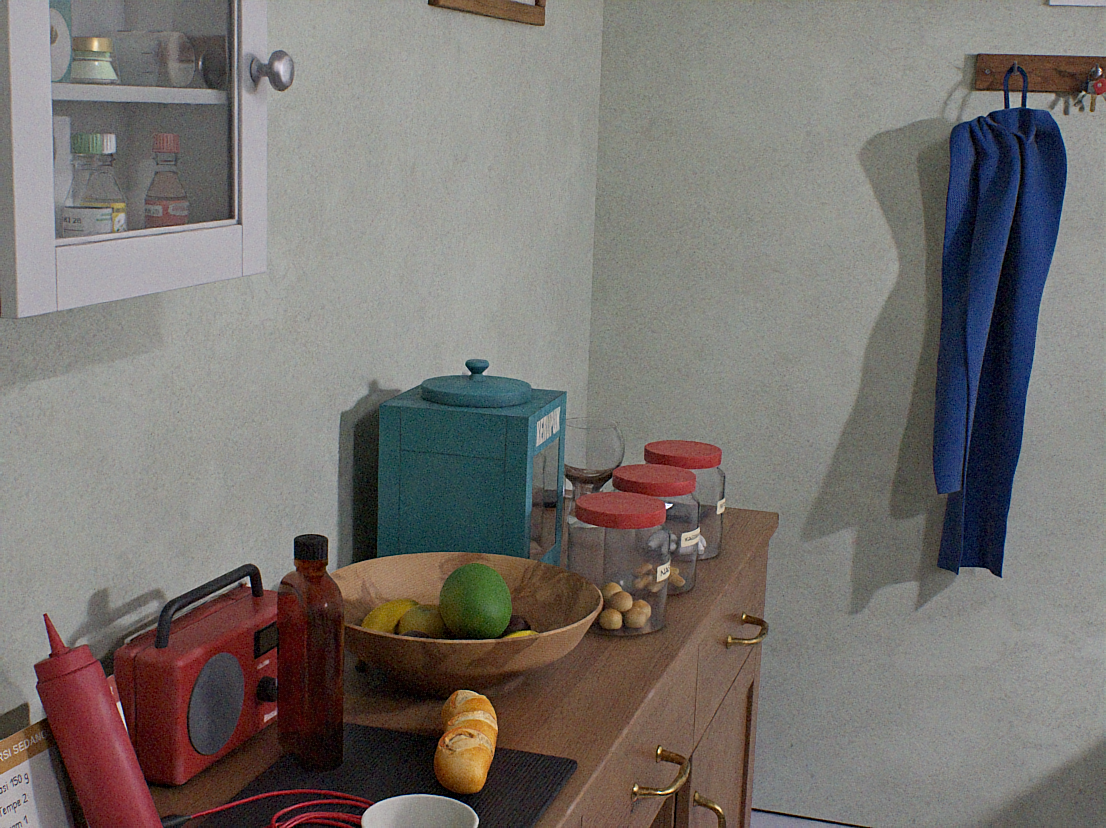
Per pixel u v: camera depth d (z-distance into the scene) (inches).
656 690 67.17
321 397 73.90
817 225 111.22
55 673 49.02
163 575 61.59
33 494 52.94
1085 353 107.31
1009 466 107.56
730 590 82.77
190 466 62.81
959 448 106.46
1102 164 104.86
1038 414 108.95
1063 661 111.43
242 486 67.18
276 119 67.03
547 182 104.27
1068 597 110.54
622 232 115.58
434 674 62.40
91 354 55.45
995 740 113.90
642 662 70.10
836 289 111.61
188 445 62.50
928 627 113.91
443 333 88.44
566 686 66.86
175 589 62.58
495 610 64.77
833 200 110.58
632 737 63.52
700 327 115.07
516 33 95.56
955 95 106.89
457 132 87.61
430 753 59.02
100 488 56.78
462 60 87.32
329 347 74.23
